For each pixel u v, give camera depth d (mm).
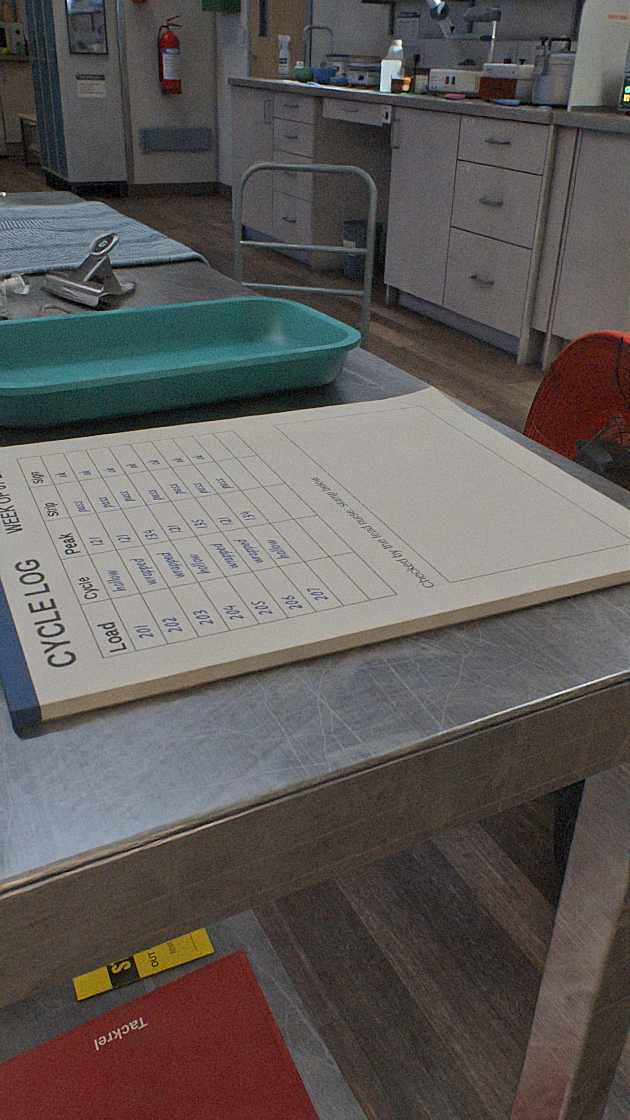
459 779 305
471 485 442
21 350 588
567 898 459
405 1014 1195
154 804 260
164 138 7147
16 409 489
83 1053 851
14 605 336
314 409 528
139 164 7172
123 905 258
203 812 258
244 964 907
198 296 783
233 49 6795
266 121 5218
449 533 397
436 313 4269
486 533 398
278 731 290
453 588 356
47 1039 939
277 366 550
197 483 434
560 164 3331
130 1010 881
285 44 5491
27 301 750
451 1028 1180
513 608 356
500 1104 1097
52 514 401
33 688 293
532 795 329
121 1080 826
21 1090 829
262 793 266
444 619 343
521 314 3630
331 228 5068
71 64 6677
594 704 322
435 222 4007
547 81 3445
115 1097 814
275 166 2915
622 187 3113
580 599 366
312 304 4468
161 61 6825
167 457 460
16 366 585
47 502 411
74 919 252
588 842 435
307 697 305
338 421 512
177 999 885
